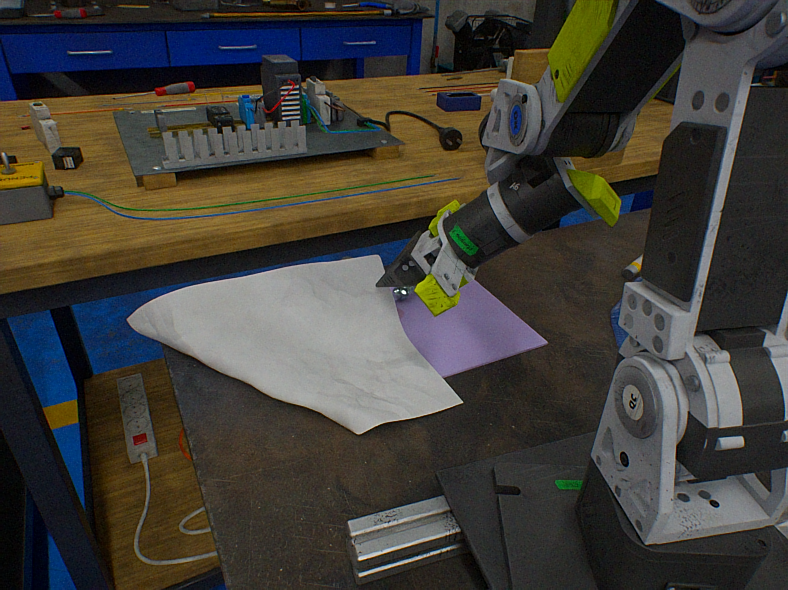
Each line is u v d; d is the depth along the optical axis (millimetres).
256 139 828
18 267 581
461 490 399
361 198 765
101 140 915
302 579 377
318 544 399
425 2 3314
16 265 581
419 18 2557
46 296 628
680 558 295
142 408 1251
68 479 788
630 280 731
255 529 407
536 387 548
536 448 435
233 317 553
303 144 836
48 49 2027
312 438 481
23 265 583
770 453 268
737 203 247
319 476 448
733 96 231
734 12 214
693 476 289
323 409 491
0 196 636
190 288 559
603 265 762
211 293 561
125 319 1954
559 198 454
